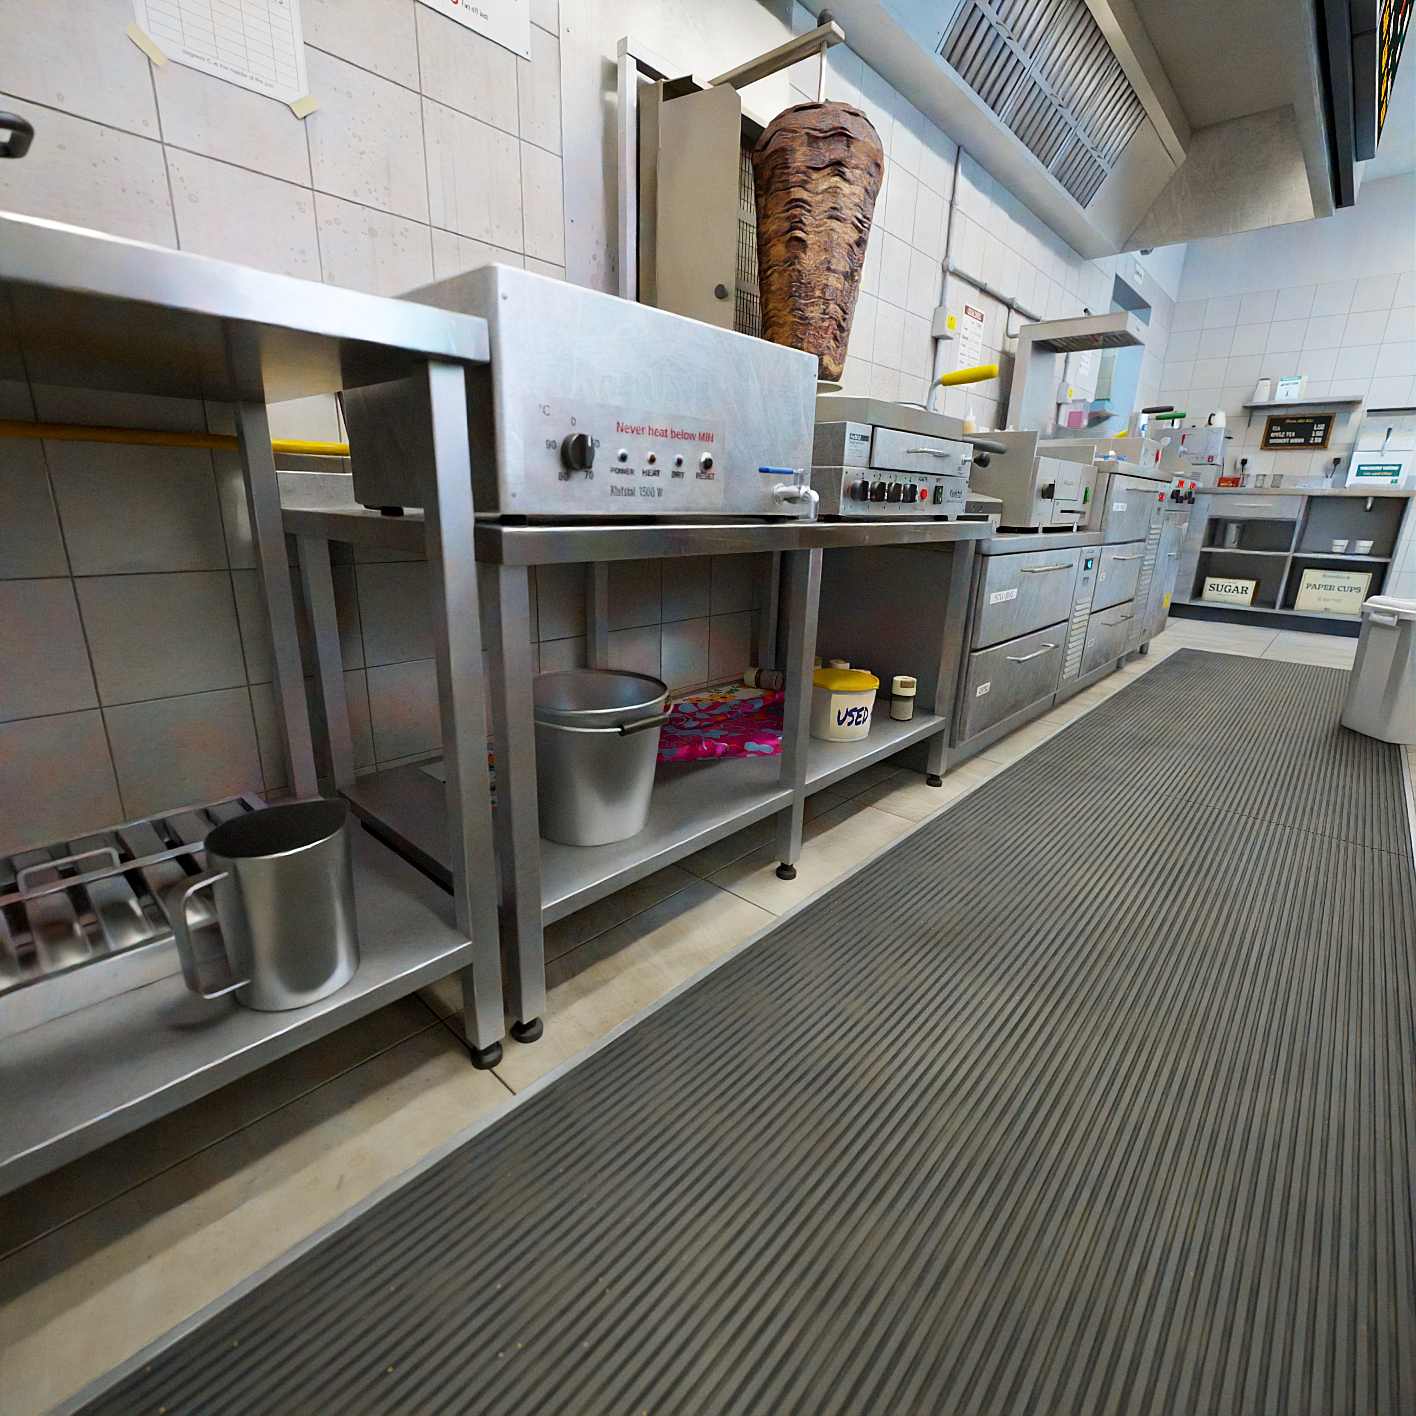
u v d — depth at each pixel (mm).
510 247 1406
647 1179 794
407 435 887
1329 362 4662
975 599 1799
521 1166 802
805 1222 752
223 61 1030
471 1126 851
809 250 1443
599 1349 633
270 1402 590
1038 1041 1013
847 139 1373
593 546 845
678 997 1080
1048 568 1977
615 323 834
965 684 1869
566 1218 748
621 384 859
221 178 1058
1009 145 2523
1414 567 4575
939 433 1522
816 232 1430
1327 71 2194
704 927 1258
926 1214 762
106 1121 622
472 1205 757
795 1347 641
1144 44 2632
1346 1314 678
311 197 1146
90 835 1018
